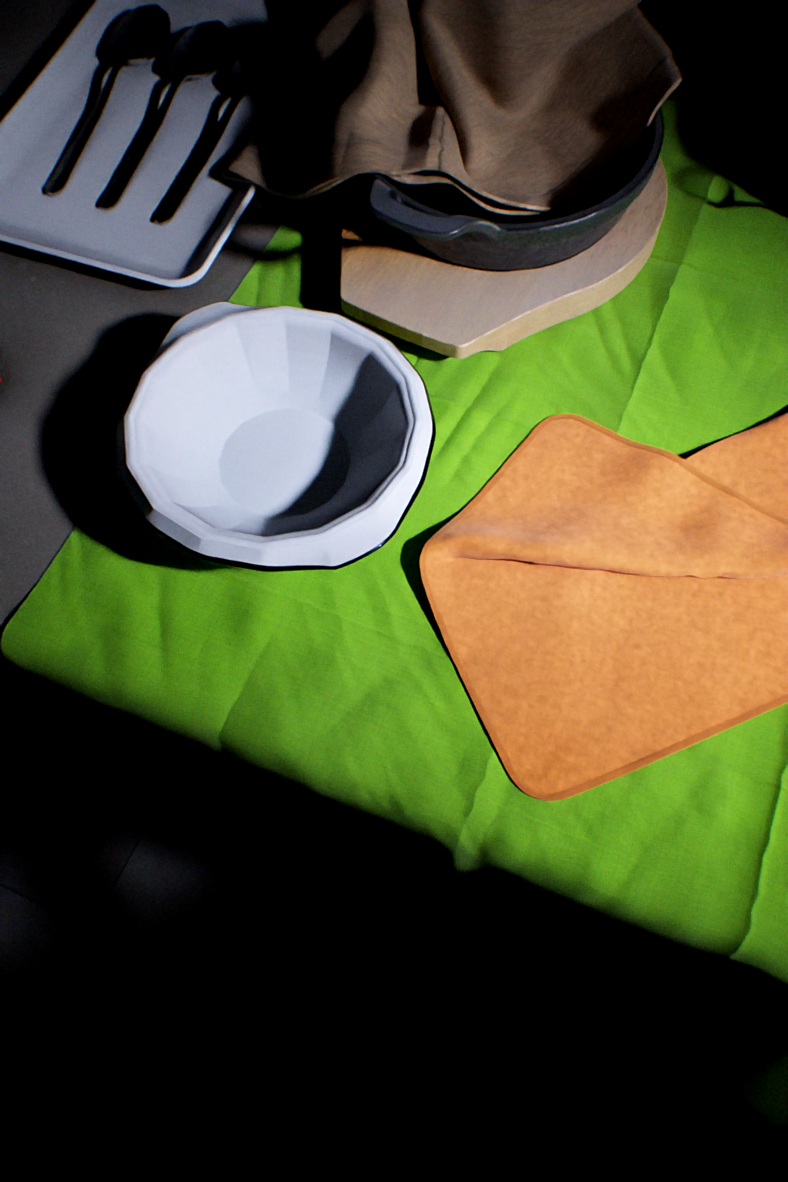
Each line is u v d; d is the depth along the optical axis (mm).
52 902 1239
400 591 446
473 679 423
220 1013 1173
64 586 450
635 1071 1138
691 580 446
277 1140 1109
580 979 1186
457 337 492
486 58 528
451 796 396
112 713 449
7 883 1251
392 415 457
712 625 434
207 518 434
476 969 1193
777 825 391
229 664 429
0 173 578
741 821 393
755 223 560
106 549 460
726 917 373
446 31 528
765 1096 406
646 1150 1101
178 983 1190
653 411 495
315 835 916
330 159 505
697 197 569
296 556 409
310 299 537
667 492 464
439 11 522
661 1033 1157
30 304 538
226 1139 1110
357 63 542
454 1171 1092
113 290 543
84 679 430
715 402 498
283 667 428
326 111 584
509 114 559
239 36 644
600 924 414
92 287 544
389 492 420
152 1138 1112
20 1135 1118
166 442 456
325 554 409
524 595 442
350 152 497
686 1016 1165
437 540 447
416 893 1004
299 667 428
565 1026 1161
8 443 492
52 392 508
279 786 439
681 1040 1153
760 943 369
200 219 561
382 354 460
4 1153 1111
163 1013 1174
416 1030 1161
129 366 516
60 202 569
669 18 655
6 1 668
